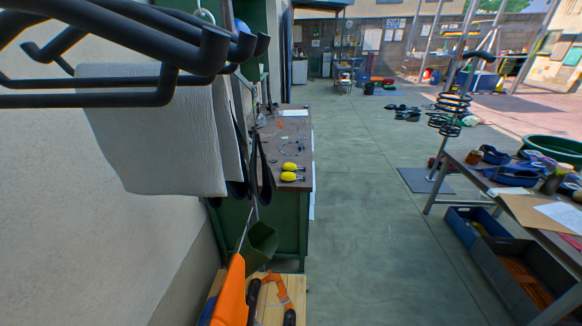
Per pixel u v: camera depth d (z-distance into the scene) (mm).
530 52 5777
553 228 1078
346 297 1507
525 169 1553
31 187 509
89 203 648
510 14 8256
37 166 519
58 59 372
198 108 371
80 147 618
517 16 8285
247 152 978
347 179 2750
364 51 9353
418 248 1840
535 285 1453
